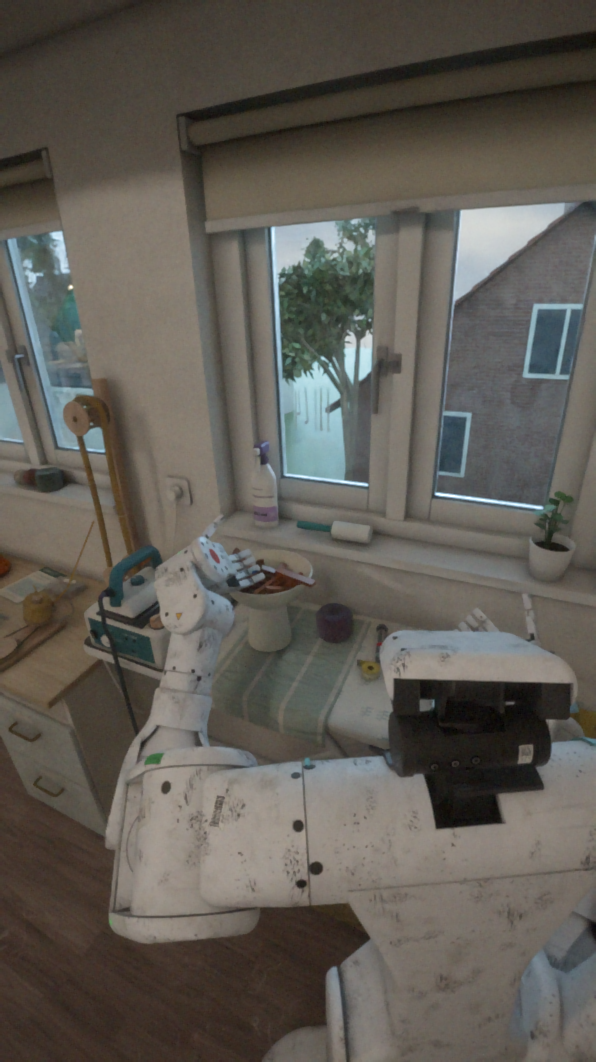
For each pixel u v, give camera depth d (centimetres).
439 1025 40.8
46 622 151.2
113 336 132.0
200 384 126.7
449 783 36.3
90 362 139.4
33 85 110.4
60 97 109.0
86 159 113.0
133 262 119.6
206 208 110.1
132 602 114.5
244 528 139.1
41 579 181.9
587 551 111.2
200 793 39.3
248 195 105.0
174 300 119.4
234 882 34.8
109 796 155.8
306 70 87.1
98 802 152.3
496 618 119.1
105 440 134.0
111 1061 114.5
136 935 34.9
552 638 115.0
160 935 33.9
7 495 185.7
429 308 106.6
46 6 91.8
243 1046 116.9
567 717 31.3
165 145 103.9
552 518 107.6
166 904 35.0
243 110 99.8
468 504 122.1
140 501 155.1
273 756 184.1
